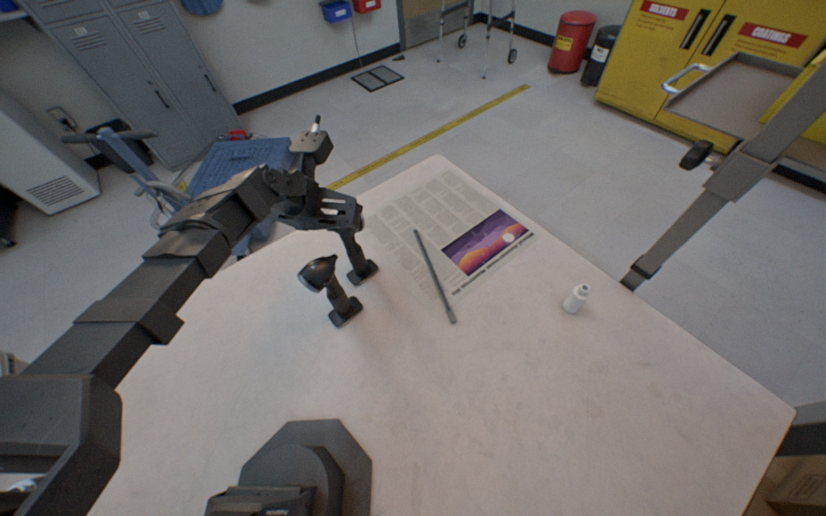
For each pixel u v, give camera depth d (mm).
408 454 487
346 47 2911
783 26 1537
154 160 2367
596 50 2490
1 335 1550
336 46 2851
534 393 529
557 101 2550
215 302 670
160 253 241
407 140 2342
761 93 471
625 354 559
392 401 534
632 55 2096
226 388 562
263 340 613
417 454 487
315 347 599
